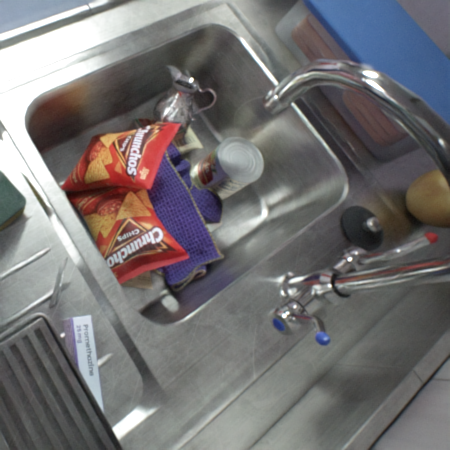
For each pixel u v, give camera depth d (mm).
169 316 517
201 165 705
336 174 606
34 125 592
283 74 638
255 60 642
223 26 651
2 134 508
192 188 714
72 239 475
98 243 602
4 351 314
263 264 514
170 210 660
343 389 434
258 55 642
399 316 502
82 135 714
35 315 331
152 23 619
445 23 629
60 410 328
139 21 620
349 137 623
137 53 596
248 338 476
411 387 390
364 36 587
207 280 580
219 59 696
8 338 338
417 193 563
